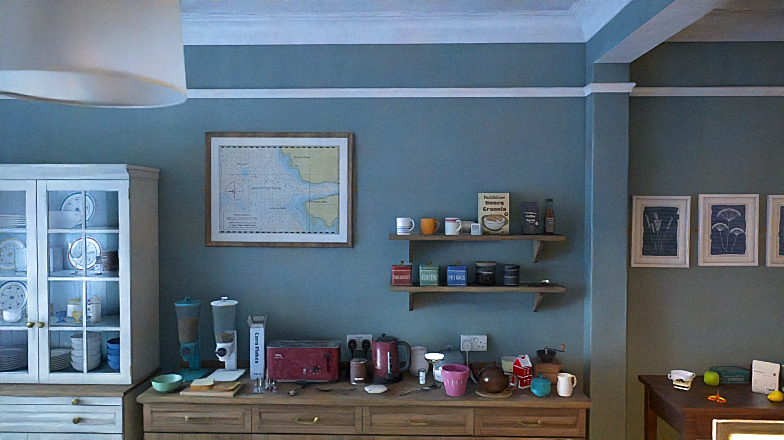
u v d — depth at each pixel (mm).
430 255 3299
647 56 3238
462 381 2822
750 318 3256
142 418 3121
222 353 3057
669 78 3238
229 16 3176
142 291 3118
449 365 2934
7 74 1438
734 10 3089
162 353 3356
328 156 3292
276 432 2821
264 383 3030
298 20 3191
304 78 3295
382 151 3293
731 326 3260
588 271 3199
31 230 2988
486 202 3174
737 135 3235
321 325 3326
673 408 2899
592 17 3023
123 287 2981
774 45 3217
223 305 3053
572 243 3275
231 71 3306
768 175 3235
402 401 2779
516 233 3282
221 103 3312
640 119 3248
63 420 2914
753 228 3232
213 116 3315
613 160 3139
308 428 2816
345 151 3287
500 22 3191
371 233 3305
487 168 3278
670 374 3119
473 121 3274
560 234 3275
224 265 3334
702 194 3224
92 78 1596
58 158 3346
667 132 3245
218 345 3094
